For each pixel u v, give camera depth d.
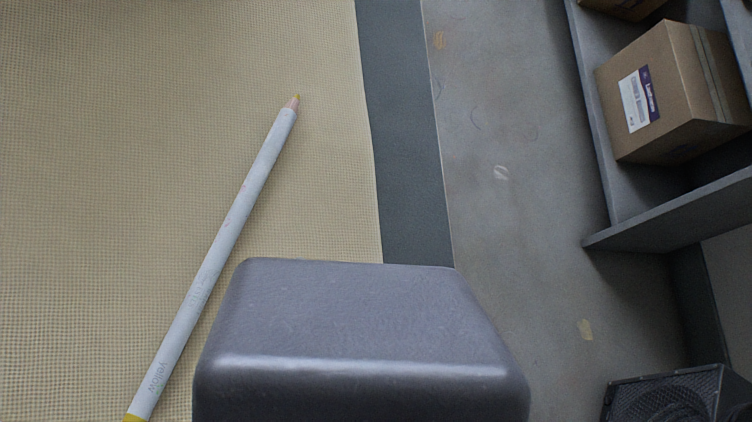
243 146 0.313
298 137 0.326
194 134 0.305
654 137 1.498
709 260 1.640
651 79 1.510
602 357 1.544
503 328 1.455
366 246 0.325
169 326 0.274
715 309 1.607
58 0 0.299
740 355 1.552
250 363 0.062
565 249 1.604
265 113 0.323
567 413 1.453
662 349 1.631
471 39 1.702
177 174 0.296
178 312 0.270
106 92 0.294
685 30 1.505
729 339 1.579
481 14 1.747
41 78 0.284
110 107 0.293
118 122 0.292
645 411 1.372
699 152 1.605
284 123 0.316
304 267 0.090
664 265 1.729
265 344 0.066
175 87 0.309
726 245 1.602
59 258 0.264
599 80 1.649
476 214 1.526
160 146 0.297
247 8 0.340
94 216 0.275
